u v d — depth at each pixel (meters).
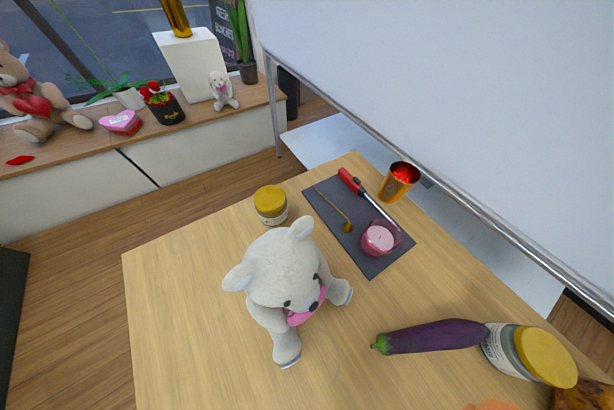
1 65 0.840
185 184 1.470
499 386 0.321
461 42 0.334
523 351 0.275
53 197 1.100
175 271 0.403
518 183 0.357
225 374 0.315
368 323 0.364
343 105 0.665
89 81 1.175
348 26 0.504
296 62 0.774
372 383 0.316
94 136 1.086
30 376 0.833
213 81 1.159
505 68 0.305
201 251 0.430
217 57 1.204
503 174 0.369
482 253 1.009
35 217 1.125
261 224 0.475
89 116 1.189
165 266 0.408
